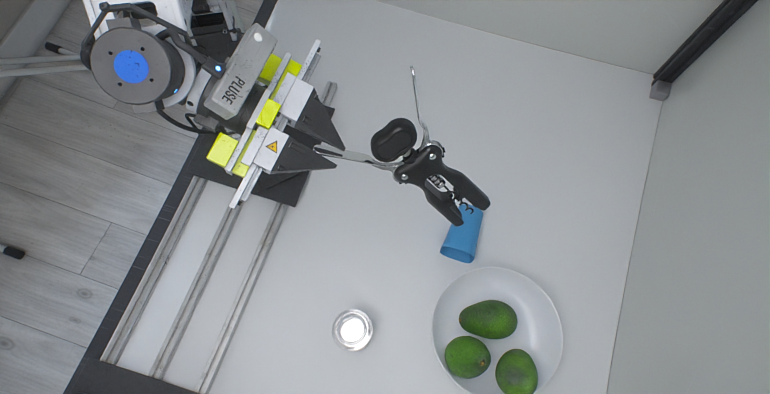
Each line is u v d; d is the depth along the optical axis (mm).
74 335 1695
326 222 1025
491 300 929
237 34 791
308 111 554
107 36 430
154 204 1832
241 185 540
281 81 553
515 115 1101
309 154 560
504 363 866
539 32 1117
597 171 1061
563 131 1089
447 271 995
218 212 1030
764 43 799
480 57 1145
